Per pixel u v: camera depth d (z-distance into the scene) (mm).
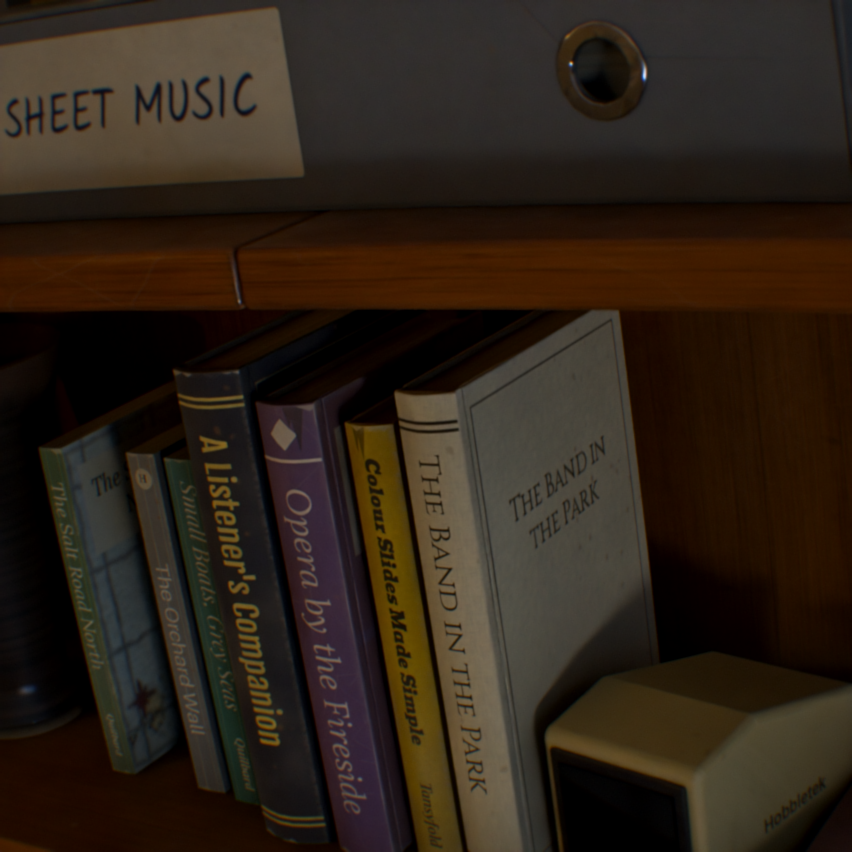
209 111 578
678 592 916
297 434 758
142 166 602
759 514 876
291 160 566
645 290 462
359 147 550
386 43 532
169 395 949
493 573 740
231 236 548
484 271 486
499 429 739
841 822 739
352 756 803
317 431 757
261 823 867
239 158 577
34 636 990
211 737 893
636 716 744
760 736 724
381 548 762
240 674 827
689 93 482
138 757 937
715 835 711
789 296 441
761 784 729
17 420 941
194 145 586
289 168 567
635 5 482
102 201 618
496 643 746
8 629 981
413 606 766
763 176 478
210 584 851
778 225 452
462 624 742
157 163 598
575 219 495
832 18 452
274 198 575
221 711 877
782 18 460
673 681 770
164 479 856
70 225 621
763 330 843
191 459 802
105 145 608
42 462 893
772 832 740
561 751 748
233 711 872
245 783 885
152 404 938
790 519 868
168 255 543
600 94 511
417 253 495
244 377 775
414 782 798
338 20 538
